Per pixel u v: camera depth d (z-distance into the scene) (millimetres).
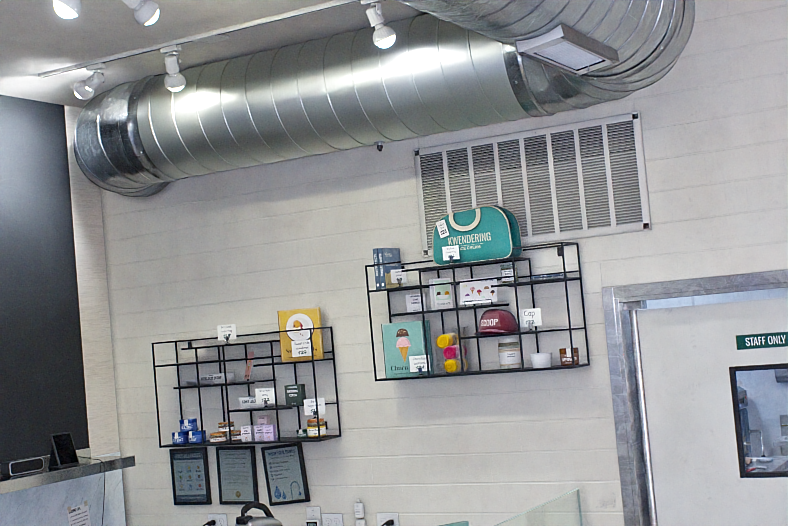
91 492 6285
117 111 5717
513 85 4780
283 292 6021
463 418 5538
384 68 5007
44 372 6102
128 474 6500
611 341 5191
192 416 6293
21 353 5981
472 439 5516
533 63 4706
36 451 6001
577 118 5279
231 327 5952
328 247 5895
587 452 5250
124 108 5701
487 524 5478
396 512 5705
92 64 5522
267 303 6067
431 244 5616
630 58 4103
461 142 5539
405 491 5682
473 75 4830
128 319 6505
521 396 5400
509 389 5428
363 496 5793
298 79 5215
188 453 6283
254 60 5416
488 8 3232
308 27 5273
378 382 5755
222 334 5967
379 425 5752
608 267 5208
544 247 5334
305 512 5952
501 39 3587
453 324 5565
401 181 5700
